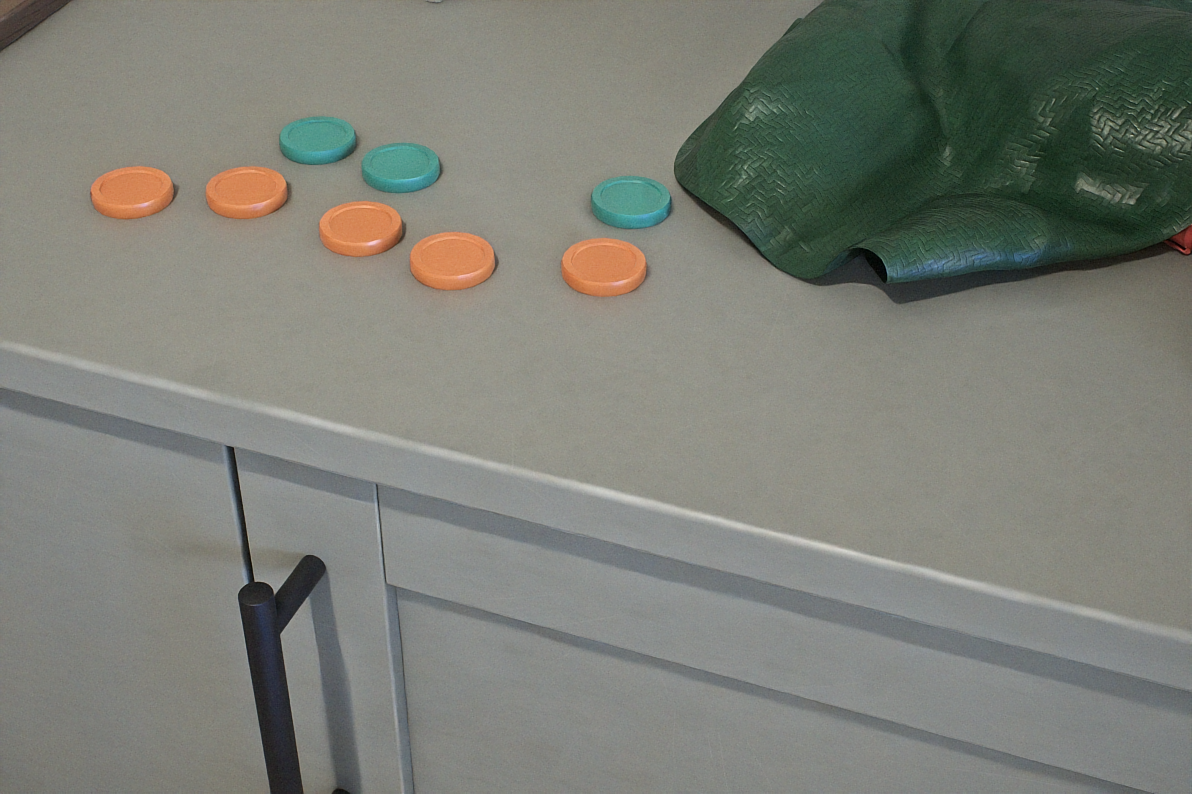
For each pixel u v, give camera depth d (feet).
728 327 1.914
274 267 2.002
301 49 2.470
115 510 2.039
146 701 2.256
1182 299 1.970
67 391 1.880
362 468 1.784
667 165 2.209
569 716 2.006
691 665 1.842
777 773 1.935
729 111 2.103
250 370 1.838
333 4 2.596
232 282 1.976
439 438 1.747
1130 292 1.981
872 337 1.901
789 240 2.028
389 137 2.260
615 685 1.944
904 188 2.130
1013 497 1.683
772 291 1.974
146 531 2.042
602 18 2.567
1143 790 1.750
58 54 2.448
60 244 2.037
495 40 2.502
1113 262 2.033
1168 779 1.694
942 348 1.886
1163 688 1.627
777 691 1.856
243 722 2.205
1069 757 1.724
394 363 1.851
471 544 1.853
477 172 2.188
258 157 2.213
